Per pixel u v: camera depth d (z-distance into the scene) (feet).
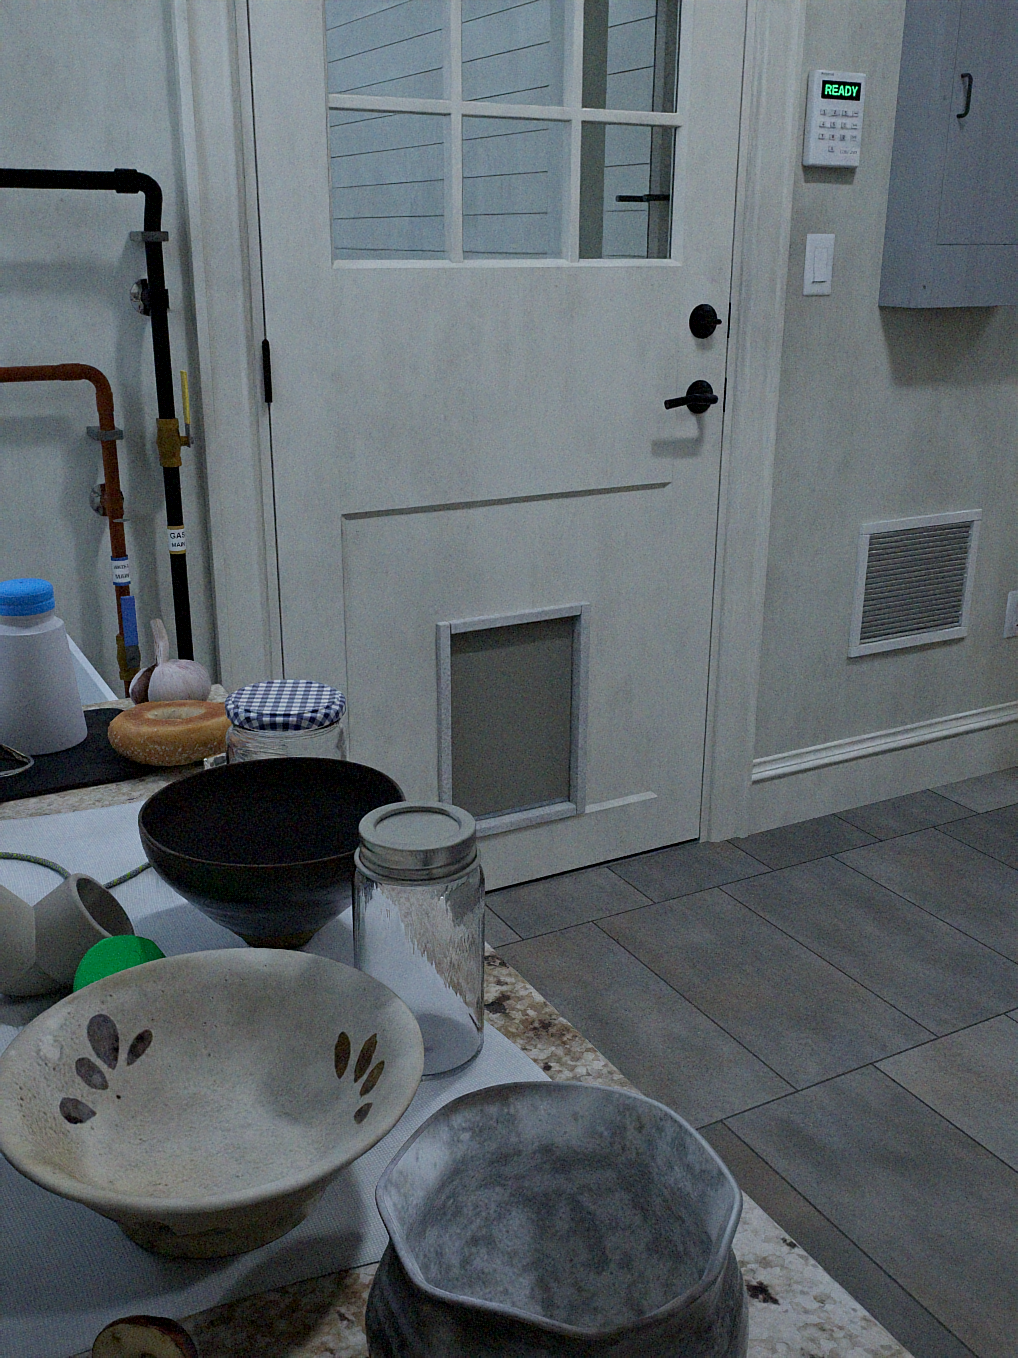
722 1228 1.159
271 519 7.090
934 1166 6.081
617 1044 6.989
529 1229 1.388
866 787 9.913
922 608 9.687
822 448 8.822
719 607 8.786
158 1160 1.532
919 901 8.515
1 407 6.275
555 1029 1.870
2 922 1.846
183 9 6.088
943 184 8.223
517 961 7.786
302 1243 1.466
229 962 1.714
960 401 9.315
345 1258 1.445
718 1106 6.494
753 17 7.631
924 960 7.818
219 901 1.885
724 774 9.186
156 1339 1.219
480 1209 1.368
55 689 2.797
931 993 7.476
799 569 9.034
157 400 6.440
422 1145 1.260
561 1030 1.868
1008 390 9.515
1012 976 7.653
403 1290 1.148
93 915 2.004
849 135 8.093
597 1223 1.384
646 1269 1.349
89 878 1.980
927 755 10.145
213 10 6.184
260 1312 1.376
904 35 8.160
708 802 9.250
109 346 6.432
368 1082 1.565
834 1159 6.124
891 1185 5.958
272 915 1.910
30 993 1.910
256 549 7.043
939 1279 5.421
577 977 7.621
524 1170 1.363
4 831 2.476
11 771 2.665
